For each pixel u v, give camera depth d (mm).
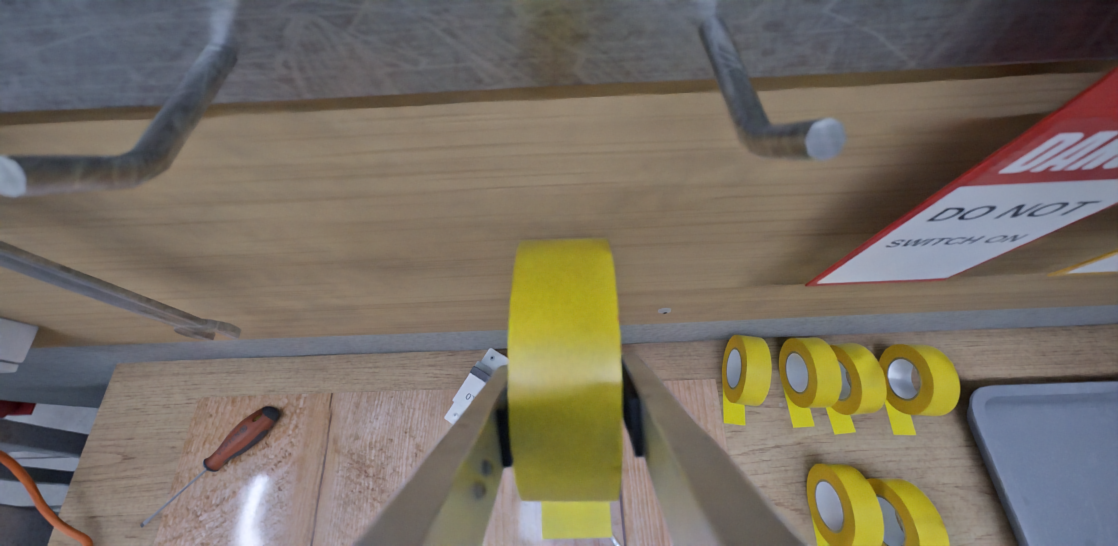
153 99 114
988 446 393
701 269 248
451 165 151
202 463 413
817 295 300
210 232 188
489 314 314
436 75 110
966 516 397
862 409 390
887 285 286
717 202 180
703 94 124
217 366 473
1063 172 125
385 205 173
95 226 180
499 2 92
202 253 207
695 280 264
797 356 433
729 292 287
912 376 448
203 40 98
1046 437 418
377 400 452
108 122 126
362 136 135
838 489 360
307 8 92
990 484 407
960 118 137
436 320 324
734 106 83
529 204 177
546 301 88
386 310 298
